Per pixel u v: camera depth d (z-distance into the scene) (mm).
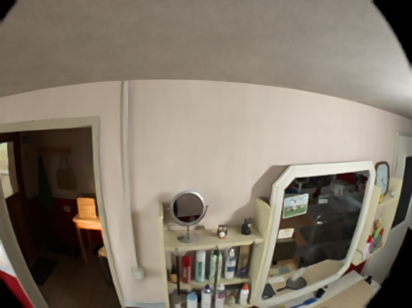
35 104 818
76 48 410
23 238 2070
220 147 959
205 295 884
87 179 2810
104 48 446
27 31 246
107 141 893
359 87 652
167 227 976
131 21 321
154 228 968
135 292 1007
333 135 1036
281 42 400
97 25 314
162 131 919
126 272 983
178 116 919
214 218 999
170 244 844
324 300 1022
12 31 218
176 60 601
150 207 953
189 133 934
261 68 649
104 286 2131
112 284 2206
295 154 1013
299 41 373
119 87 871
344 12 202
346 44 316
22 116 812
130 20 316
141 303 1010
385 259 1309
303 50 422
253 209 1020
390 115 1114
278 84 891
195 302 885
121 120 891
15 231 1911
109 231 943
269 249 933
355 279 1103
